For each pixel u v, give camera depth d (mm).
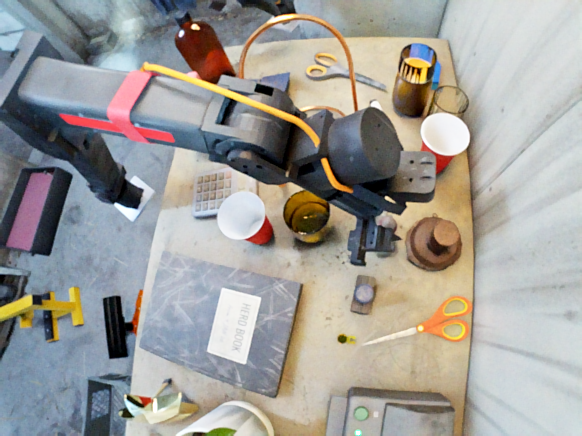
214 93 224
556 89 249
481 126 446
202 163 627
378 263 495
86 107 212
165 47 1947
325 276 508
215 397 484
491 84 395
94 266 1519
